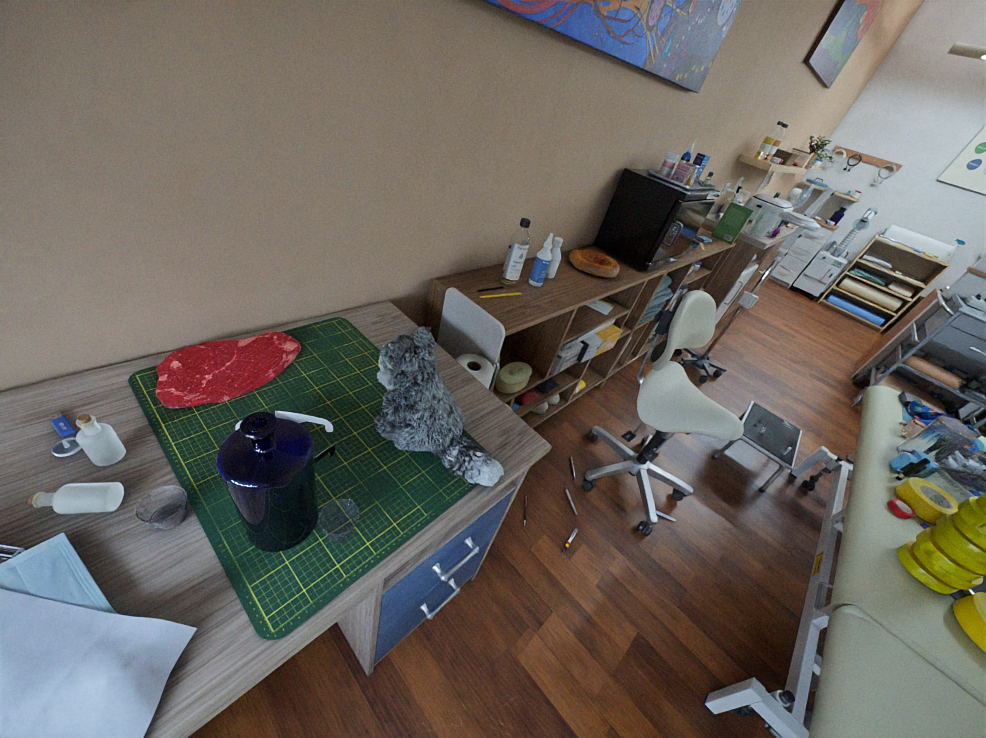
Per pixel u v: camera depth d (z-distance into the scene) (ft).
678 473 6.298
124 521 1.757
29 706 1.227
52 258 1.969
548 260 4.179
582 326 5.105
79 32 1.619
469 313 3.593
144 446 2.046
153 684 1.338
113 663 1.297
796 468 6.828
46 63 1.607
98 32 1.653
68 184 1.856
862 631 2.576
